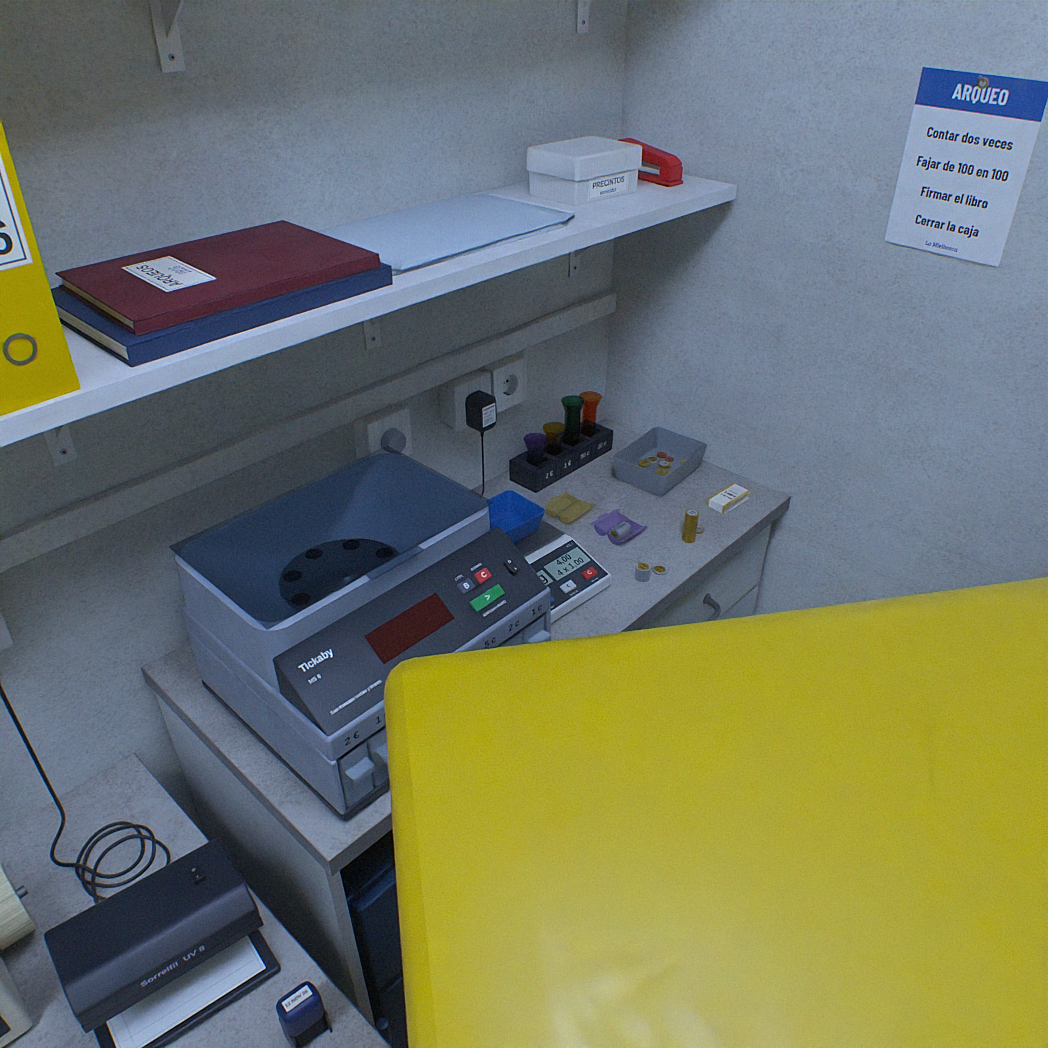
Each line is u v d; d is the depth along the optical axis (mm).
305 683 919
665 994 433
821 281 1364
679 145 1435
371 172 1158
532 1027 419
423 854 500
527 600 1091
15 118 821
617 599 1329
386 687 629
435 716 585
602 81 1419
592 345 1697
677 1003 429
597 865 494
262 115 1011
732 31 1289
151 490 1082
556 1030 418
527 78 1295
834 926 463
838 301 1358
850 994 432
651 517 1517
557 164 1231
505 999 430
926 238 1220
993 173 1124
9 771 1103
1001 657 636
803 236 1352
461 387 1401
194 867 934
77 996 825
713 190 1338
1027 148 1083
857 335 1360
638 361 1699
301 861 1040
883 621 668
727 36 1297
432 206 1192
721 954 450
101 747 1200
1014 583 723
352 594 976
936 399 1314
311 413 1226
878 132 1206
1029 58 1041
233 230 1043
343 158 1117
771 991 434
